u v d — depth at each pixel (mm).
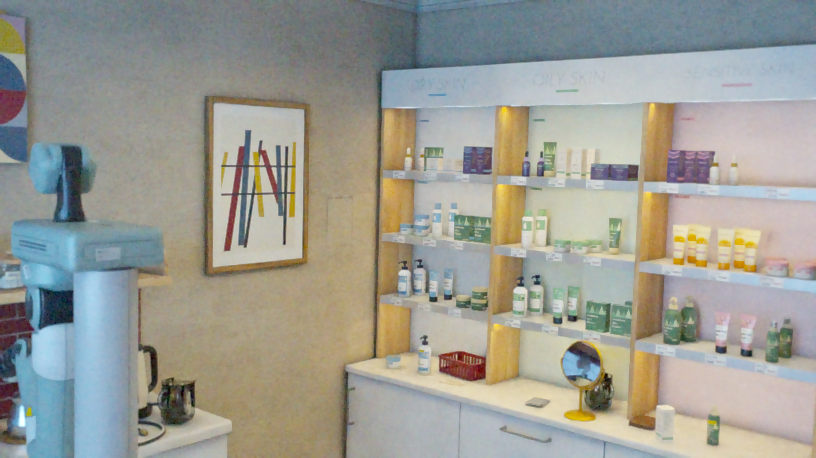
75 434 1691
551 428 3131
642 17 3272
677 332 3036
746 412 3070
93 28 2787
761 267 3007
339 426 3829
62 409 1839
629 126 3301
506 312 3574
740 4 3033
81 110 2778
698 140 3128
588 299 3459
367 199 3846
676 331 3034
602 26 3383
